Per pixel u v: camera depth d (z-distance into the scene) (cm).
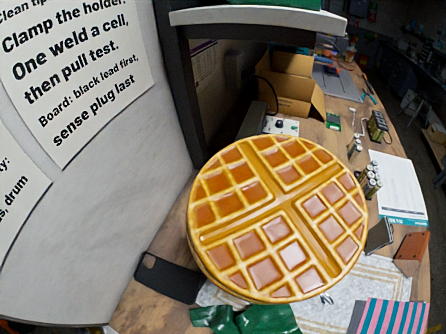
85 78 15.1
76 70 13.6
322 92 78.3
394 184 42.0
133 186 27.4
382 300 19.6
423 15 180.7
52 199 12.5
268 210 14.6
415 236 25.9
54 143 12.6
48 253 10.5
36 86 9.3
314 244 12.0
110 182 22.2
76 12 10.7
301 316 21.5
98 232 19.7
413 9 209.3
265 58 70.7
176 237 34.8
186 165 45.3
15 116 7.6
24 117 8.6
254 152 19.1
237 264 10.9
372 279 24.2
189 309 23.2
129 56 20.6
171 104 33.9
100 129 19.3
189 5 22.6
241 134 45.9
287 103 64.4
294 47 75.1
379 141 55.0
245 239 12.5
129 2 16.8
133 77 22.6
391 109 236.7
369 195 38.5
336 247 11.3
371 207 37.9
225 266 10.9
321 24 15.7
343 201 14.2
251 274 10.5
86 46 13.8
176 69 28.2
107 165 21.3
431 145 146.6
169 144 36.2
